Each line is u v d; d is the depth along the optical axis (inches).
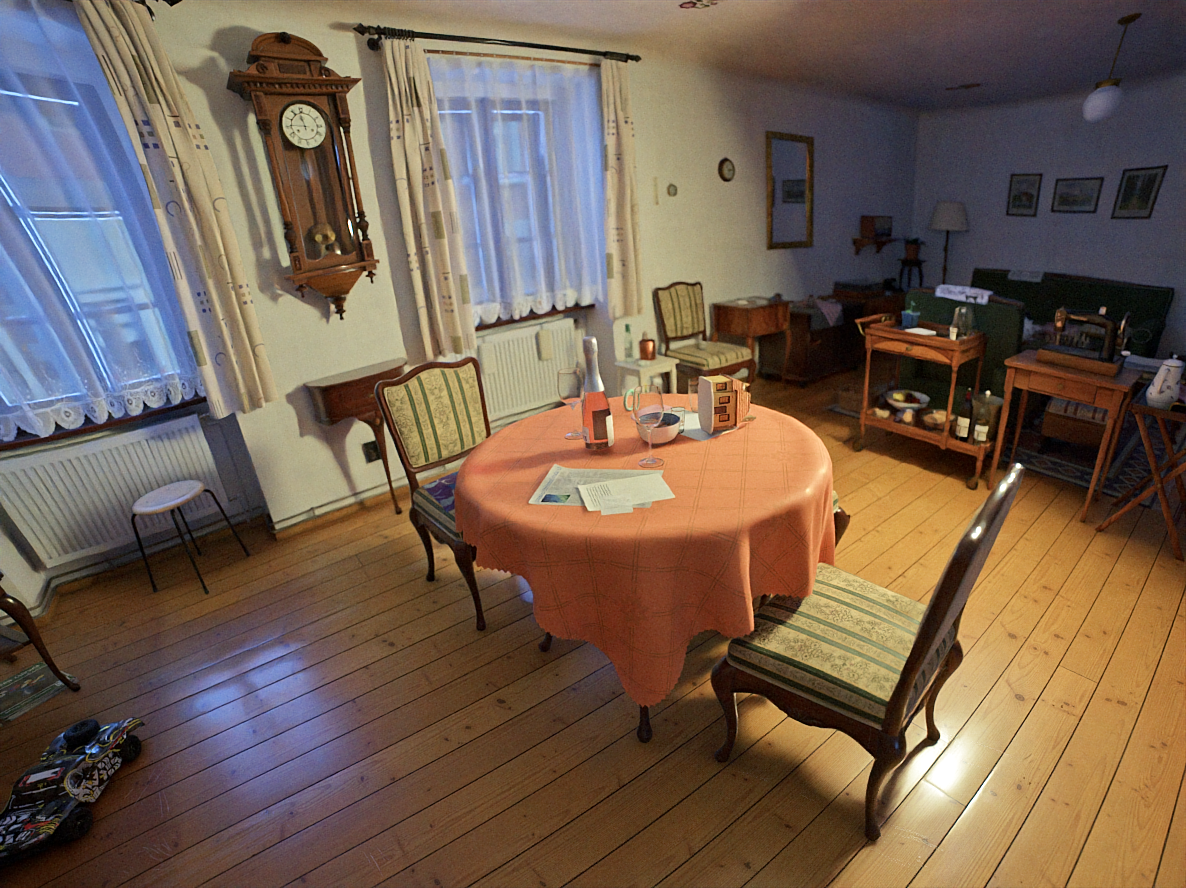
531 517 53.40
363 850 54.59
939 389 136.90
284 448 111.34
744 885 50.46
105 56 71.62
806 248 192.92
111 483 97.28
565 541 50.33
